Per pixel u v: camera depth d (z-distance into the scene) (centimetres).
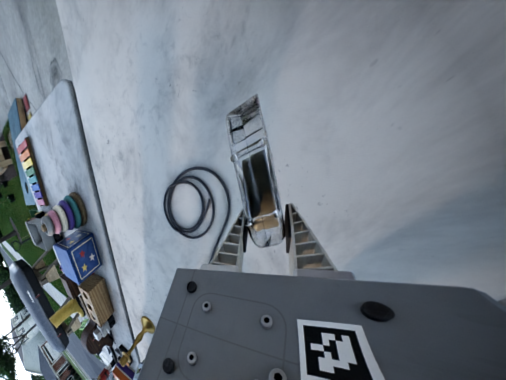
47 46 126.1
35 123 62.5
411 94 14.4
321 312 5.4
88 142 47.9
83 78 38.5
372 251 19.4
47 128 58.5
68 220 62.5
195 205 35.6
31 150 74.2
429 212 16.2
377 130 15.7
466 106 13.8
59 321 116.8
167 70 26.8
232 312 7.5
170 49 24.9
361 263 20.6
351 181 18.2
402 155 15.6
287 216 10.9
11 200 395.2
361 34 14.4
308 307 5.8
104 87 36.2
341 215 20.1
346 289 5.3
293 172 22.1
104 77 34.9
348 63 15.2
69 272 69.9
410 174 15.8
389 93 14.7
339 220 20.5
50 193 81.2
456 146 14.5
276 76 18.7
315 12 15.2
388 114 15.1
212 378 6.5
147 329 70.7
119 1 25.6
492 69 13.2
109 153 44.7
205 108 26.2
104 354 160.0
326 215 21.3
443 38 13.3
